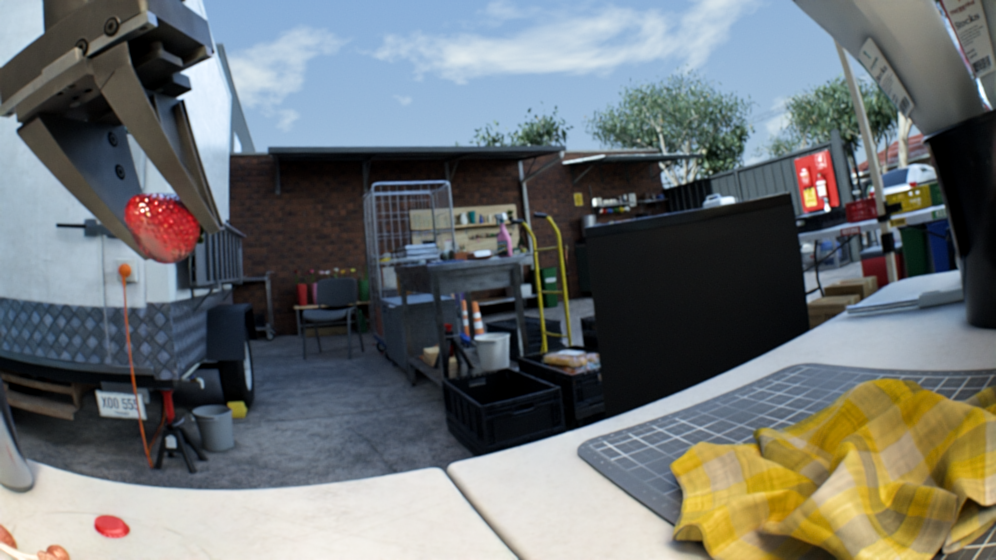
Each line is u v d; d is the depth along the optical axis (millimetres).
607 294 1035
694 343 934
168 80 191
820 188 6018
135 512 195
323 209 6668
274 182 6456
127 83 152
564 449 364
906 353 366
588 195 8661
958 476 106
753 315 894
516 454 364
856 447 170
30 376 1825
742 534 178
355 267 6651
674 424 371
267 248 6175
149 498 224
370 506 275
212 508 238
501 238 2846
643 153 9488
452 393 2153
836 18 493
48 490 157
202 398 2677
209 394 2799
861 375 354
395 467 1772
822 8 510
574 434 396
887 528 123
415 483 316
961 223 365
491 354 2673
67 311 1458
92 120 181
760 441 270
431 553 215
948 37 410
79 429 1576
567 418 2256
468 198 7686
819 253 5896
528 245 7856
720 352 907
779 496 178
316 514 256
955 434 138
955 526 87
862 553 107
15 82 136
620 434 372
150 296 1692
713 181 8249
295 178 6604
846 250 5652
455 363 2956
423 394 2962
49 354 1344
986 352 267
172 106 204
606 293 1036
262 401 2746
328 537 227
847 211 2849
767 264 901
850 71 1509
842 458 169
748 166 7491
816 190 6214
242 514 239
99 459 1320
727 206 961
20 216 1438
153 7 157
